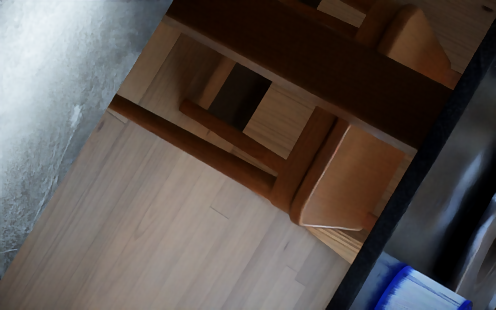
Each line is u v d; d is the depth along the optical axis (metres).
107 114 2.475
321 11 2.653
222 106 2.852
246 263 3.559
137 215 2.805
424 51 2.332
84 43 0.680
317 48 1.891
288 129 2.775
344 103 1.857
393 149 2.457
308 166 2.179
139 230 2.851
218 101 2.858
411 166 1.445
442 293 1.529
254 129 2.796
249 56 1.917
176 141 2.283
